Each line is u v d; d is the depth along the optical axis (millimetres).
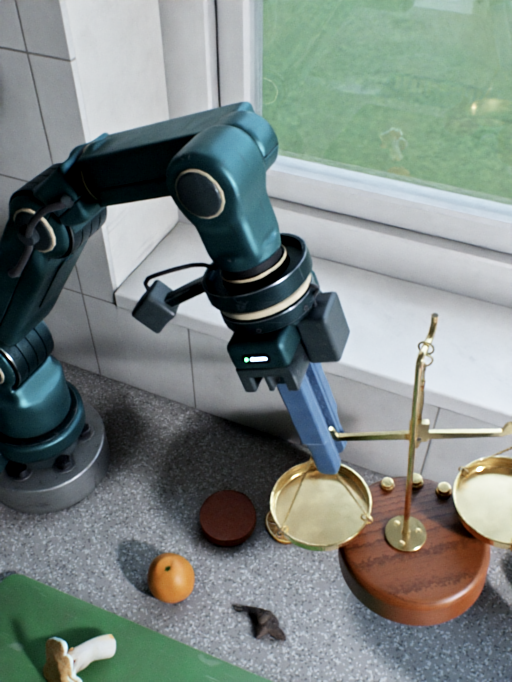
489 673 678
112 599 736
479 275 799
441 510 593
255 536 788
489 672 679
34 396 734
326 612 724
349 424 812
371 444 818
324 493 600
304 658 690
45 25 630
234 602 733
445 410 731
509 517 564
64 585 748
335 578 751
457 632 707
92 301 869
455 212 783
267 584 747
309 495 600
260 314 417
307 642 702
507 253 789
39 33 639
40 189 495
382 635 706
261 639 704
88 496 829
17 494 785
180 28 757
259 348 421
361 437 514
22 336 652
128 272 858
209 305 815
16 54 666
